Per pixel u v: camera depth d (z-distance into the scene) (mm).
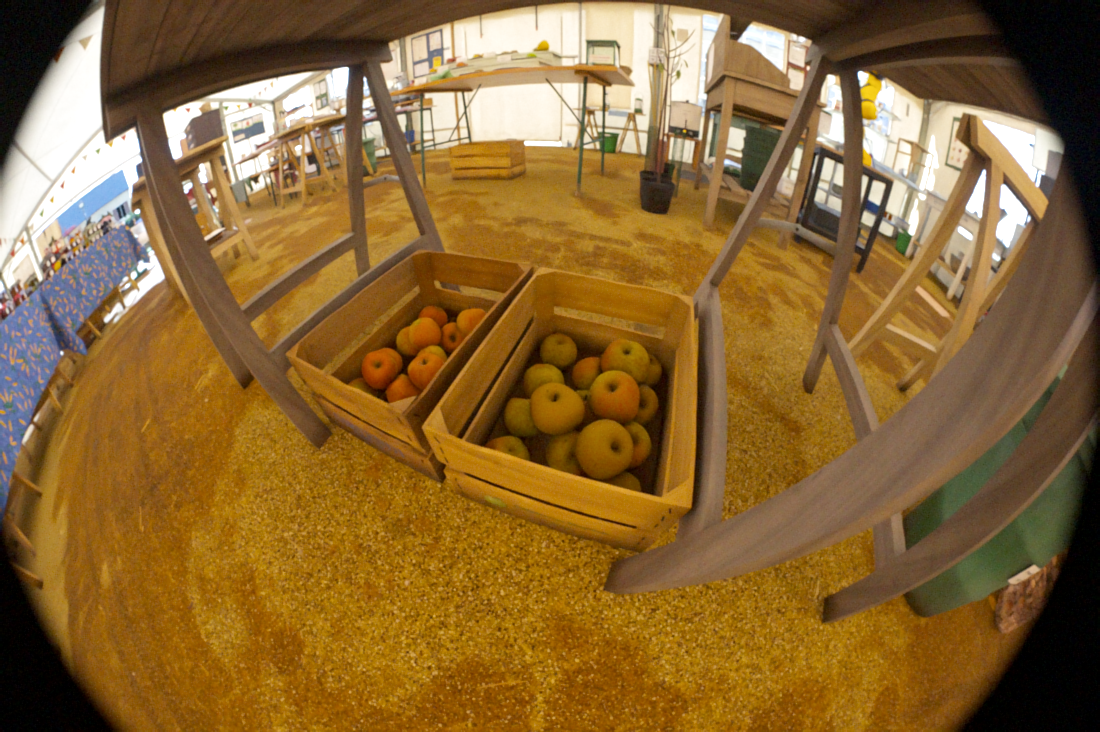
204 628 198
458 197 1755
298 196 2791
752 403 590
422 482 485
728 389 623
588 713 225
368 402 385
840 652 190
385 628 303
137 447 418
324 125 2357
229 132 3972
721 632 285
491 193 1787
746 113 1260
